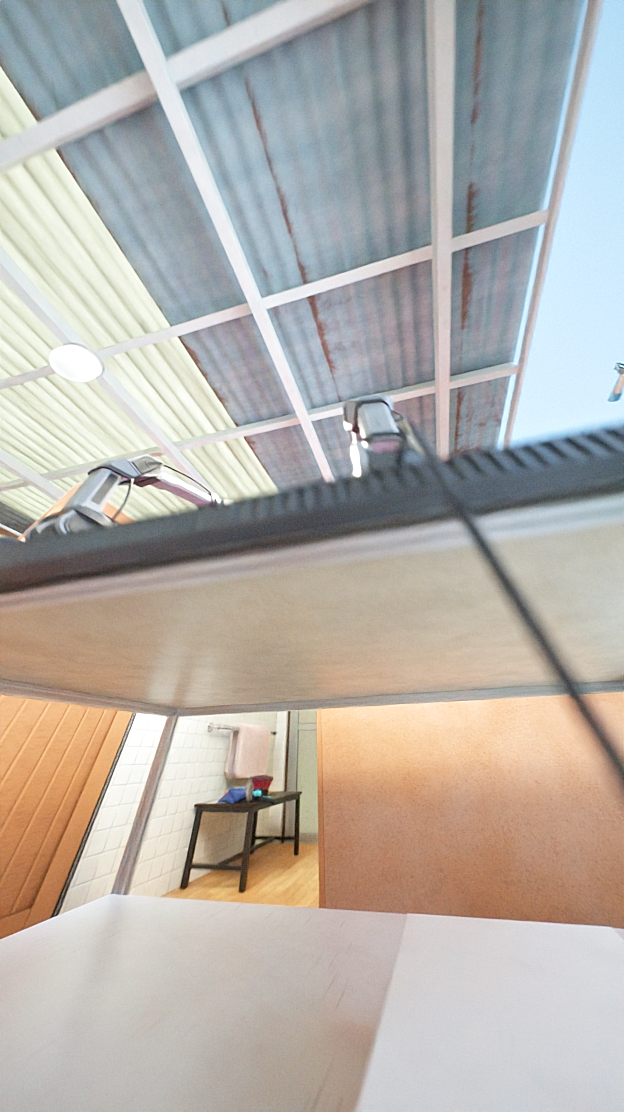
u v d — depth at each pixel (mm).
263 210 1123
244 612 438
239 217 1141
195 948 603
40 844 1009
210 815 1773
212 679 797
